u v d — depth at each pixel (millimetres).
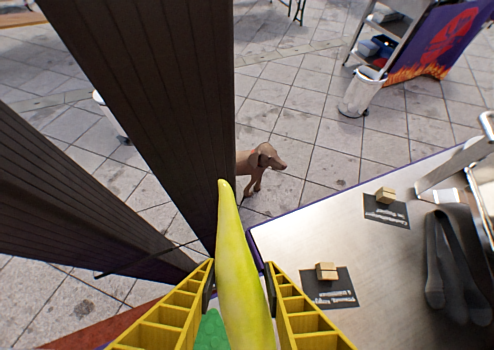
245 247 103
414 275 415
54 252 254
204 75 132
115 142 1752
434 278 389
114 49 102
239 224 105
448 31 1860
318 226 469
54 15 85
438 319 375
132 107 131
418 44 1842
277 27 3040
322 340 64
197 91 139
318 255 434
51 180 203
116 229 303
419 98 2141
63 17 86
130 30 98
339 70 2419
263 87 2214
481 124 372
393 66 1970
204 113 157
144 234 413
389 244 449
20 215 181
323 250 440
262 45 2730
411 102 2103
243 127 1872
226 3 105
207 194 267
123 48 103
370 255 436
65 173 229
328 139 1802
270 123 1906
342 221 477
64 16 86
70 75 2292
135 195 1476
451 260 432
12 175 163
